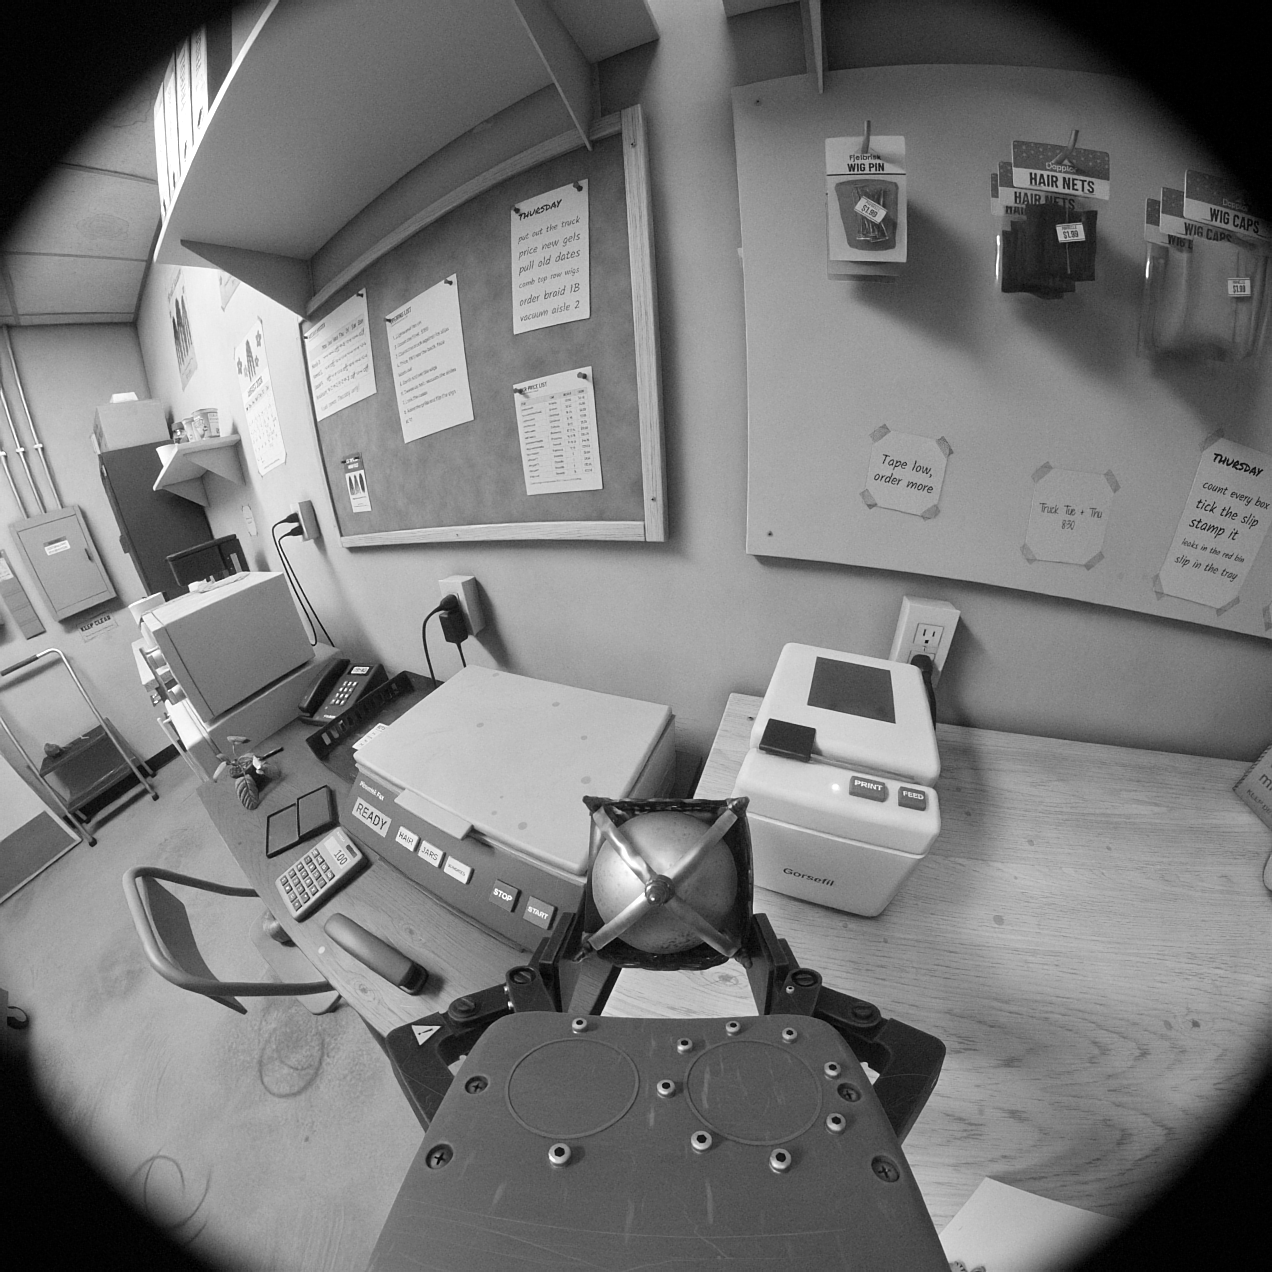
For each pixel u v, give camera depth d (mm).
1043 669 395
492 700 575
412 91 213
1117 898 202
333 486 749
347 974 325
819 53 146
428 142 305
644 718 523
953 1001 189
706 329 384
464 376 505
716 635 580
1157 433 209
